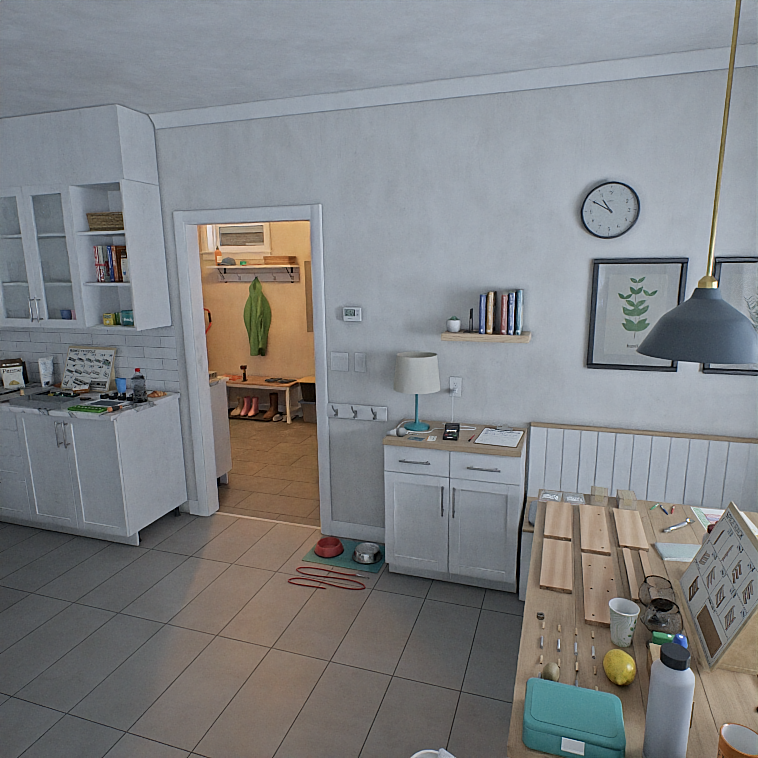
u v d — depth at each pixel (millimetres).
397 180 3146
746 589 1431
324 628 2797
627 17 2189
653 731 1147
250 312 6557
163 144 3569
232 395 7035
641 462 3013
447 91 2949
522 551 2903
